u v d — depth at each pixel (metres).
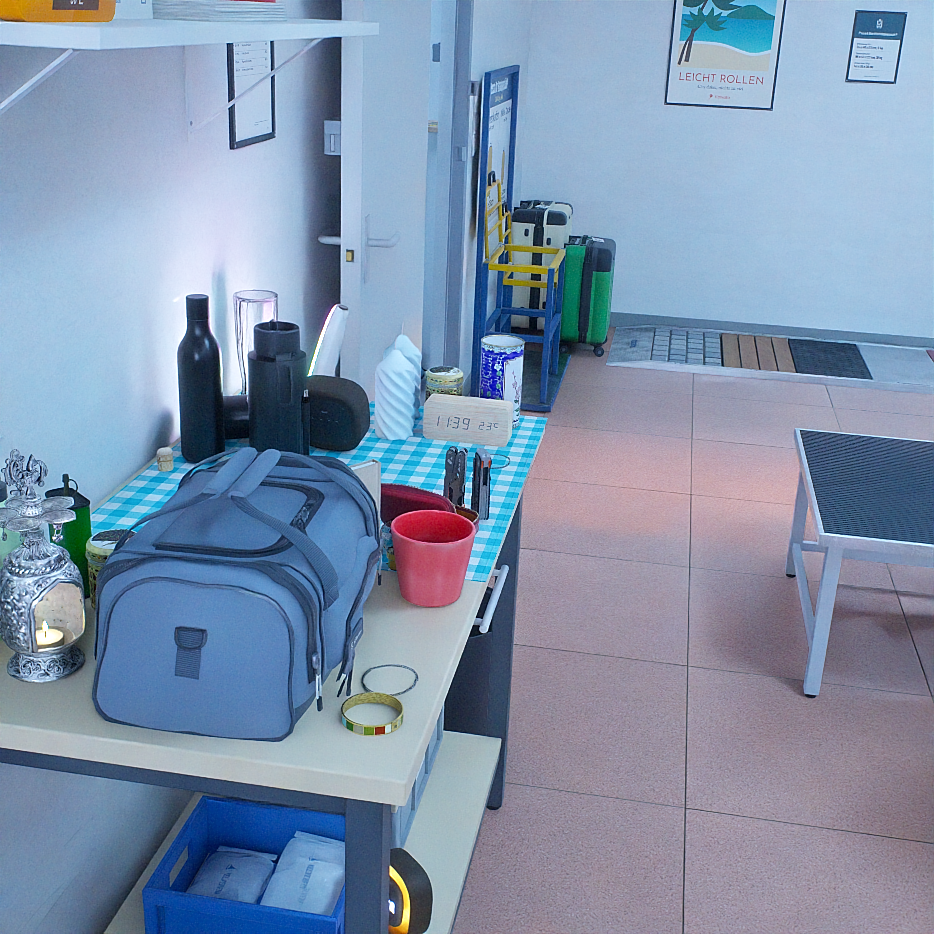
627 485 4.246
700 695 2.954
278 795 1.263
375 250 2.814
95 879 1.944
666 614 3.345
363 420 2.000
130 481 1.872
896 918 2.247
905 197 5.917
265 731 1.231
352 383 1.989
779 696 2.965
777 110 5.882
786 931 2.202
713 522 3.969
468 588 1.579
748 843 2.432
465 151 4.546
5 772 1.625
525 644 3.153
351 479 1.468
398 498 1.622
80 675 1.338
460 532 1.558
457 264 4.696
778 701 2.943
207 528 1.304
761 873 2.348
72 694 1.301
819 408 5.190
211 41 1.304
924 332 6.123
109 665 1.232
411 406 2.090
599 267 5.621
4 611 1.292
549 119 6.083
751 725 2.838
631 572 3.586
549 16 5.915
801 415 5.087
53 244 1.608
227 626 1.192
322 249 2.834
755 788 2.607
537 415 4.935
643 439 4.713
